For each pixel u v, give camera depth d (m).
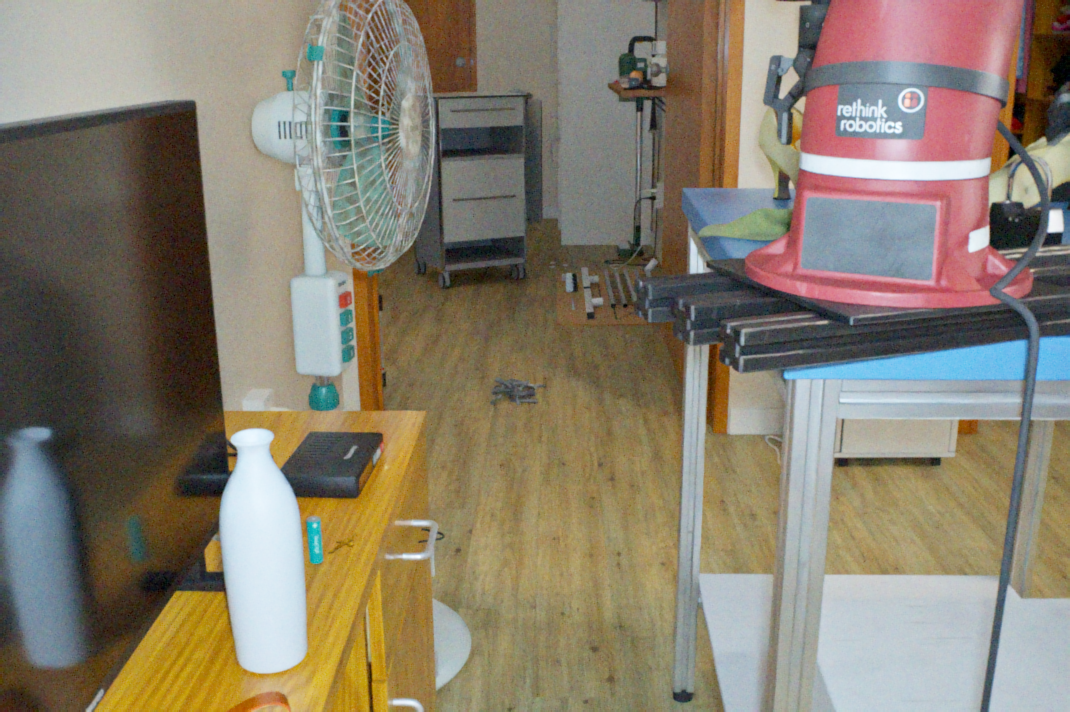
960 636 1.266
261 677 0.884
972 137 0.706
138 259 0.857
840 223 0.725
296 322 1.731
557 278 5.046
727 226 1.176
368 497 1.245
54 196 0.709
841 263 0.731
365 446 1.323
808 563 0.826
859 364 0.765
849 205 0.720
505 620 2.039
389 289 4.869
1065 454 2.836
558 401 3.307
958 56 0.689
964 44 0.688
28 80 1.189
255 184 2.120
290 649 0.889
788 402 0.809
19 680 0.657
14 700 0.650
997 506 2.518
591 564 2.259
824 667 1.207
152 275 0.887
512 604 2.098
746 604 1.642
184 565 0.963
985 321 0.736
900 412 0.784
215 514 1.052
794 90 1.215
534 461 2.828
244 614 0.869
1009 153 6.692
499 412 3.211
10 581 0.648
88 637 0.758
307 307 1.720
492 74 6.630
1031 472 1.632
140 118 0.861
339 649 0.927
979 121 0.705
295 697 0.857
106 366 0.795
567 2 5.580
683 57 3.323
